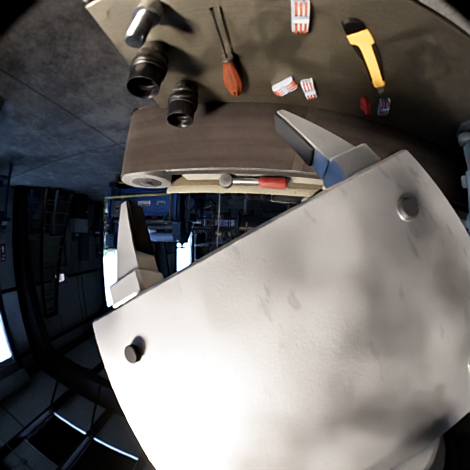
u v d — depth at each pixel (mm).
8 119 699
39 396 2058
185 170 300
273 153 287
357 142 276
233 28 128
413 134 265
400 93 174
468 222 208
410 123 232
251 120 284
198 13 105
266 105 281
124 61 671
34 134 1069
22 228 2464
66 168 2135
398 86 163
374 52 117
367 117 260
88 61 580
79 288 4841
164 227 3741
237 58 176
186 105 217
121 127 1404
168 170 300
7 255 2325
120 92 935
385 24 82
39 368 2735
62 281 3971
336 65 165
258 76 210
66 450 1387
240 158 290
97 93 877
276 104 280
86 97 879
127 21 97
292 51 156
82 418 2167
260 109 282
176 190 423
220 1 92
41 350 2712
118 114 1193
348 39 113
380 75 148
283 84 214
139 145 297
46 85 607
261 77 211
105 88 853
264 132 285
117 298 69
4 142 948
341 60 154
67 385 2668
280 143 285
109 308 5789
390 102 194
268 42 147
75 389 2680
